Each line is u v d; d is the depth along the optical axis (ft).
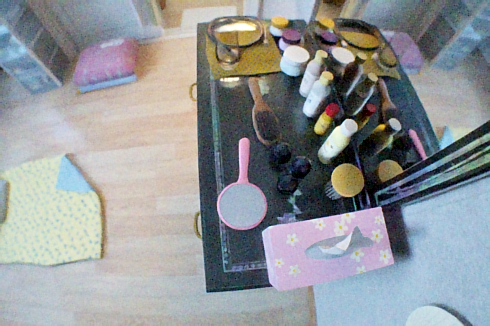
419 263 1.220
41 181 4.211
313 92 1.810
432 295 1.078
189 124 4.685
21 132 4.711
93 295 3.514
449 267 0.974
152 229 3.959
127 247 3.838
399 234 1.439
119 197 4.154
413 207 1.292
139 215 4.042
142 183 4.252
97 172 4.328
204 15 5.981
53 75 4.790
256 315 3.468
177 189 4.215
